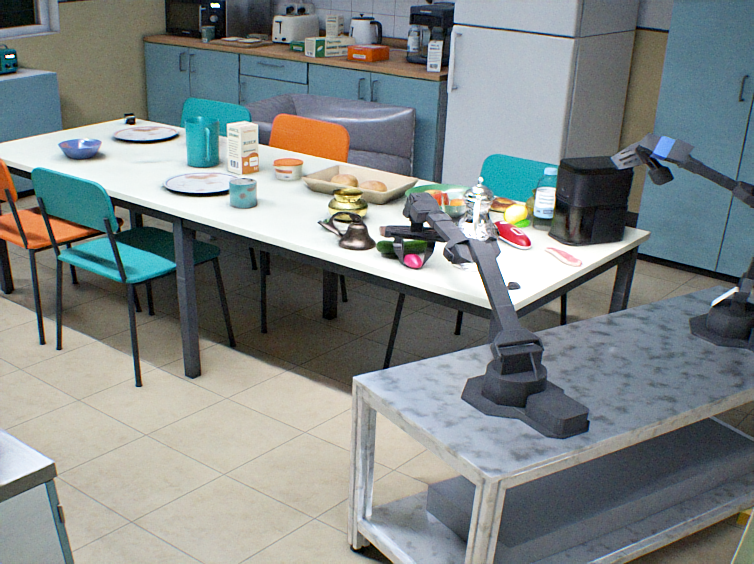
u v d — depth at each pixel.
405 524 2.274
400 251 2.429
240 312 3.743
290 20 5.229
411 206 2.299
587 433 1.901
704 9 3.699
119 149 3.537
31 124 4.903
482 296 2.294
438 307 3.837
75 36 5.266
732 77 3.746
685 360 2.218
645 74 4.467
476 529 1.845
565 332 2.353
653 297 3.984
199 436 2.871
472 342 3.541
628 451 2.443
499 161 3.214
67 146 3.438
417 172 4.761
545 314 3.795
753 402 3.135
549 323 3.715
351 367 3.330
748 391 2.092
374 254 2.544
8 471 1.311
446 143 4.575
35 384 3.137
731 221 3.999
